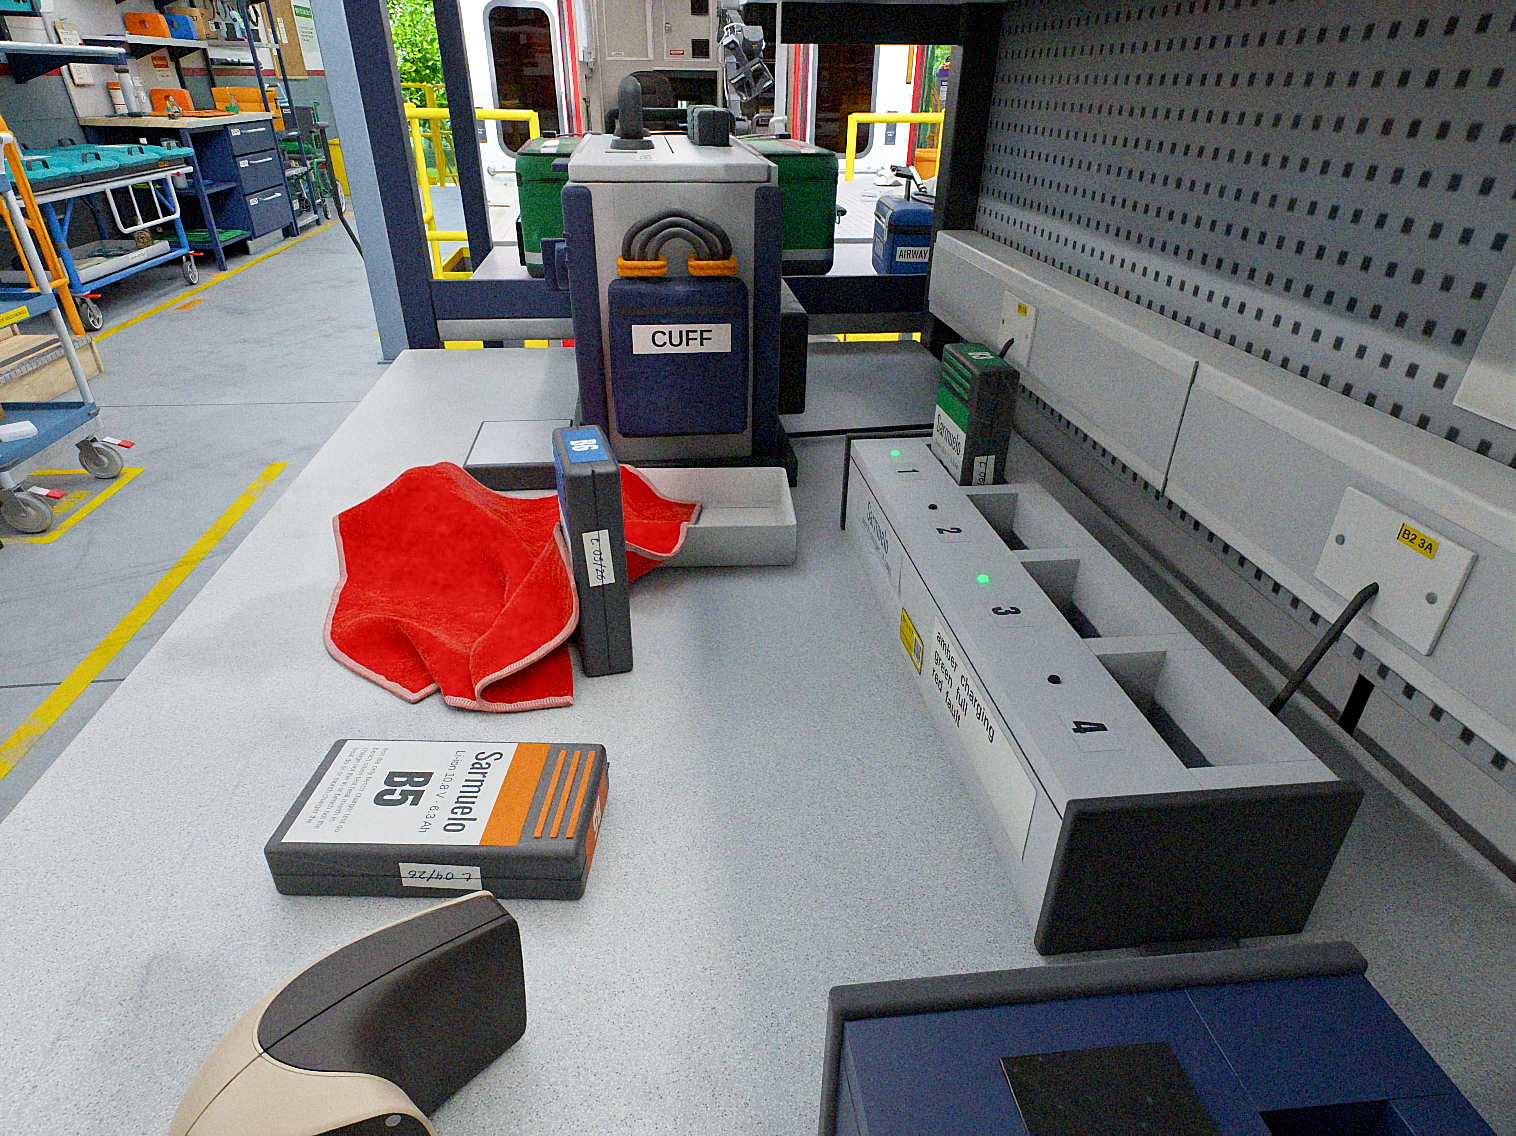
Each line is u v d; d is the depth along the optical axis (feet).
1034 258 3.120
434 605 1.974
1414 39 1.613
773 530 2.112
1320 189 1.836
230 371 13.462
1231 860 1.153
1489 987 1.185
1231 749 1.258
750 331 2.411
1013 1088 0.784
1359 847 1.392
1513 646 1.299
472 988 0.995
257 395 12.498
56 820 1.416
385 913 1.261
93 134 18.577
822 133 15.817
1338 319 1.801
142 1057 1.082
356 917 1.255
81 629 7.263
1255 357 2.019
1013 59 3.260
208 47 22.114
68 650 7.002
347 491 2.526
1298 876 1.184
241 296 17.863
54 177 14.117
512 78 14.874
